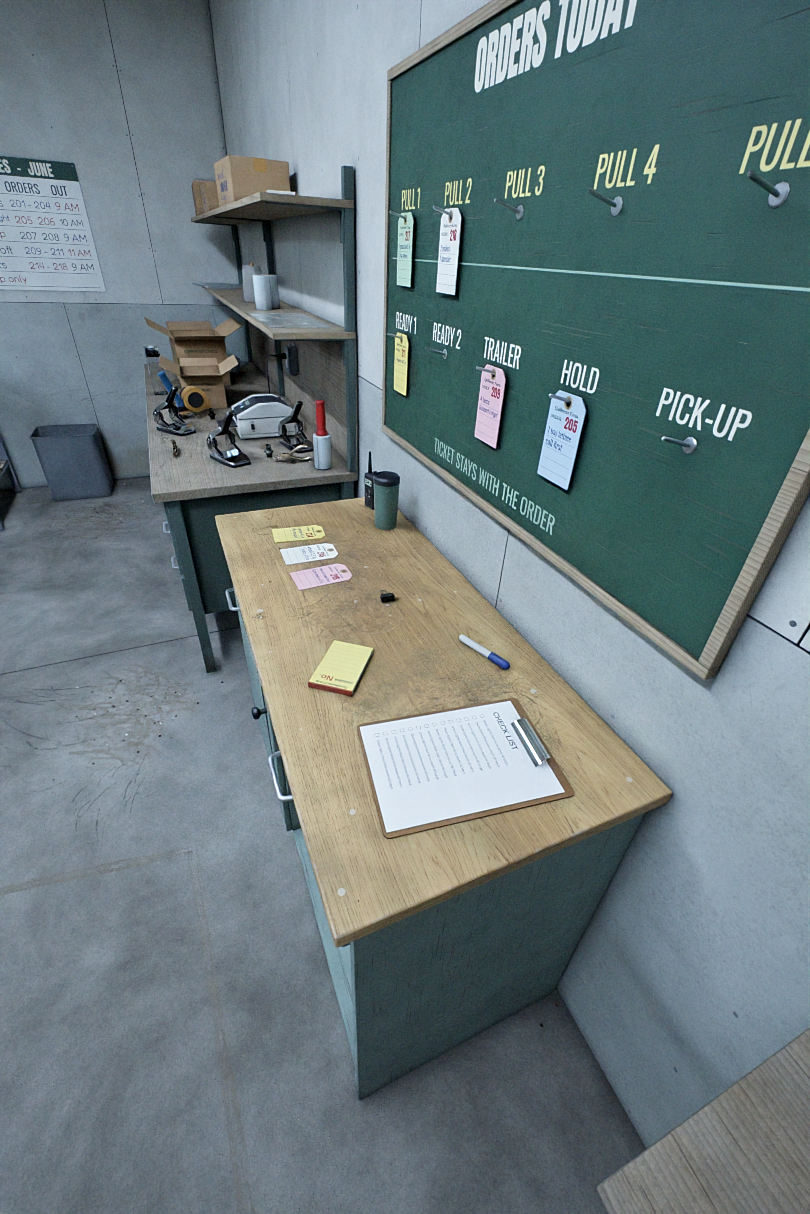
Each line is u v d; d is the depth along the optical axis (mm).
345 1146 1105
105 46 2891
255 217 2403
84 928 1431
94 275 3386
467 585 1349
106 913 1465
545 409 927
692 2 573
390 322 1463
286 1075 1196
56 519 3475
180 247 3489
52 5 2744
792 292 537
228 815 1733
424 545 1524
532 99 815
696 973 883
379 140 1365
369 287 1613
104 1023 1260
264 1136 1112
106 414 3835
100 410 3807
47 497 3759
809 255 517
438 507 1461
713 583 685
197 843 1647
